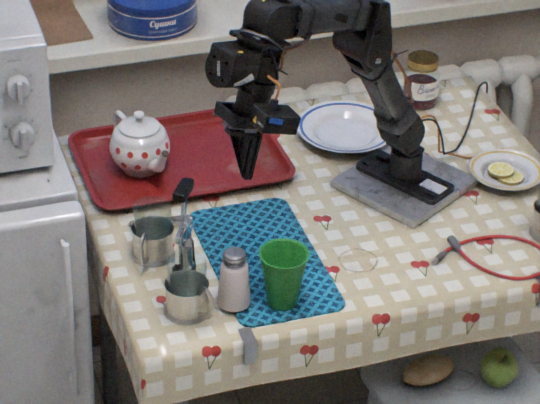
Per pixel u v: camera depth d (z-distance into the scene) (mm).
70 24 3119
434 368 2767
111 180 2815
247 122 2365
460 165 2892
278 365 2488
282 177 2805
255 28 2336
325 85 3232
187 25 3093
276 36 2342
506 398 2757
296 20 2359
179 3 3051
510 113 3483
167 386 2432
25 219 2528
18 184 2607
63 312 2650
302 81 3332
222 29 3122
